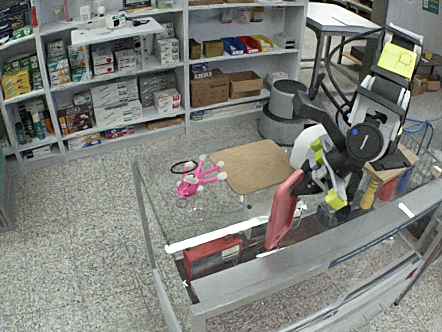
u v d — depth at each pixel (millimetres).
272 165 830
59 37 1953
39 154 2198
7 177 1910
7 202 1784
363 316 1164
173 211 1989
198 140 2555
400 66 514
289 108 2362
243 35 2521
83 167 2272
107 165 2297
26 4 1610
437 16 3263
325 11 2979
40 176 2180
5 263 1589
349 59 4128
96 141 2299
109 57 2009
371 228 689
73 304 1464
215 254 841
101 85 2209
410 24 3166
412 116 3035
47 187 2098
